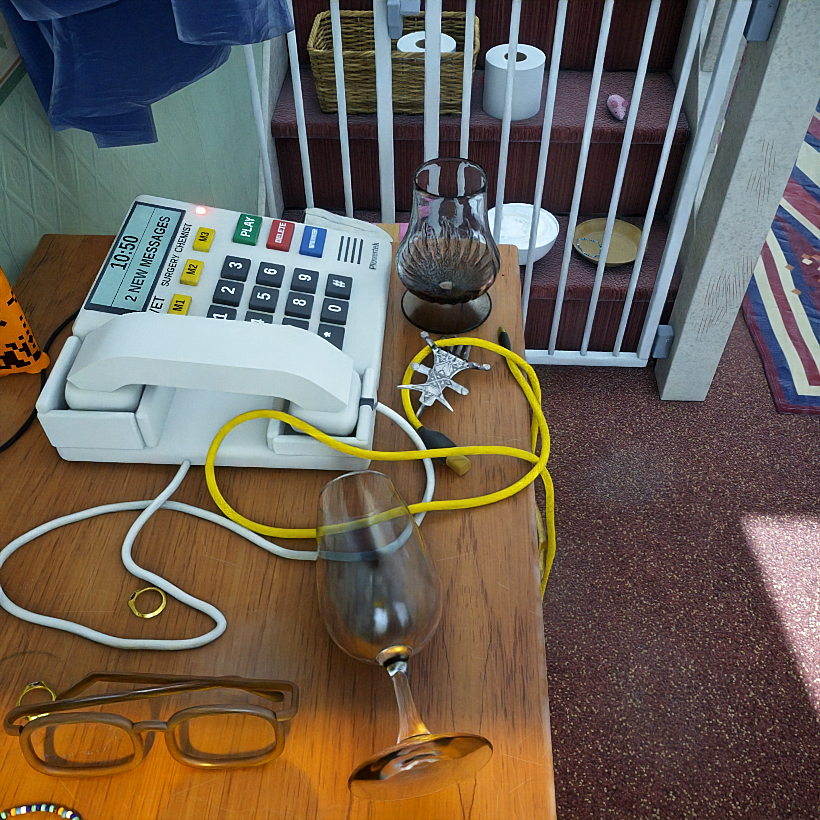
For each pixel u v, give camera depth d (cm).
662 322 161.6
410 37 157.1
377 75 119.1
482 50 168.9
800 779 113.3
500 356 58.4
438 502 48.7
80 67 61.6
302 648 43.5
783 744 116.6
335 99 156.0
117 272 55.6
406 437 53.3
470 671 42.6
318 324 56.0
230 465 50.9
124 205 91.1
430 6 111.5
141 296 54.5
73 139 78.3
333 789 38.7
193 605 44.8
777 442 154.0
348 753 39.8
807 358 167.7
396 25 109.6
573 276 156.3
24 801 38.5
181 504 49.3
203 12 55.6
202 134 119.1
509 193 167.6
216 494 49.2
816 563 136.4
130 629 44.4
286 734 40.5
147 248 57.7
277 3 60.2
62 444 50.2
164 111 103.0
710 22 146.8
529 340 166.9
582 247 161.7
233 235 60.7
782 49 110.2
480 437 53.3
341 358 49.8
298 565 46.9
